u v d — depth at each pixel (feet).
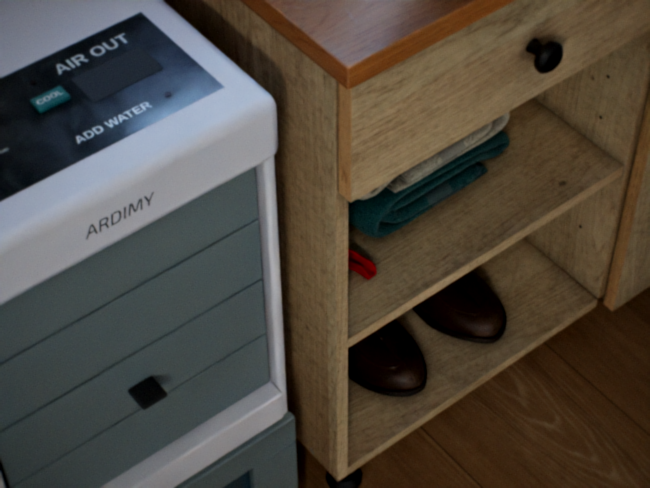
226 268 4.287
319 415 5.343
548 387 6.234
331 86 4.000
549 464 5.962
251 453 4.928
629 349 6.370
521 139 5.586
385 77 3.998
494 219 5.294
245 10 4.212
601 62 5.292
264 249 4.358
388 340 5.767
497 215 5.308
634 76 5.175
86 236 3.672
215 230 4.136
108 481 4.586
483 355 5.882
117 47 3.989
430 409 5.700
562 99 5.600
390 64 3.930
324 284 4.711
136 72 3.913
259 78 4.358
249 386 4.790
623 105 5.308
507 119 5.337
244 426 4.811
